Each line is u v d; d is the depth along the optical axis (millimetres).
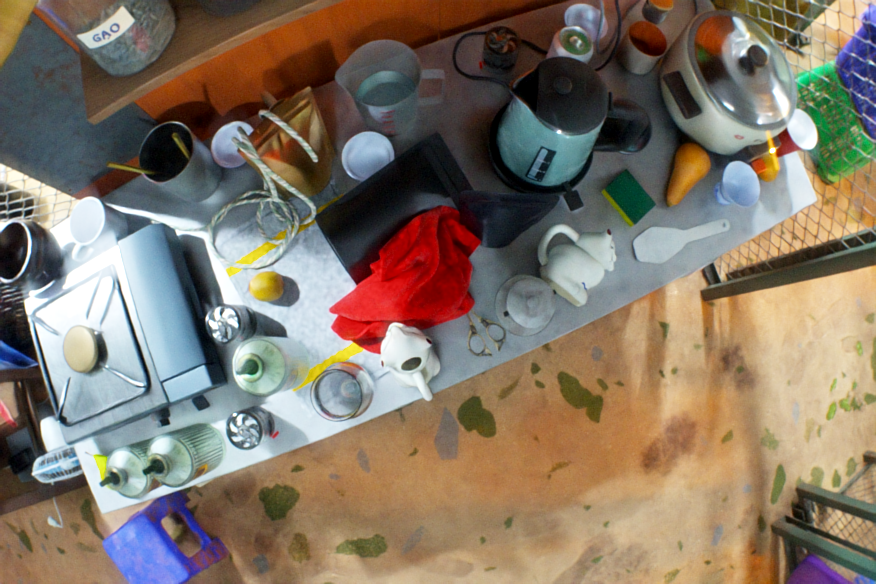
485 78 922
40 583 1543
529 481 1597
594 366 1636
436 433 1619
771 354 1628
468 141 914
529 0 975
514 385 1633
